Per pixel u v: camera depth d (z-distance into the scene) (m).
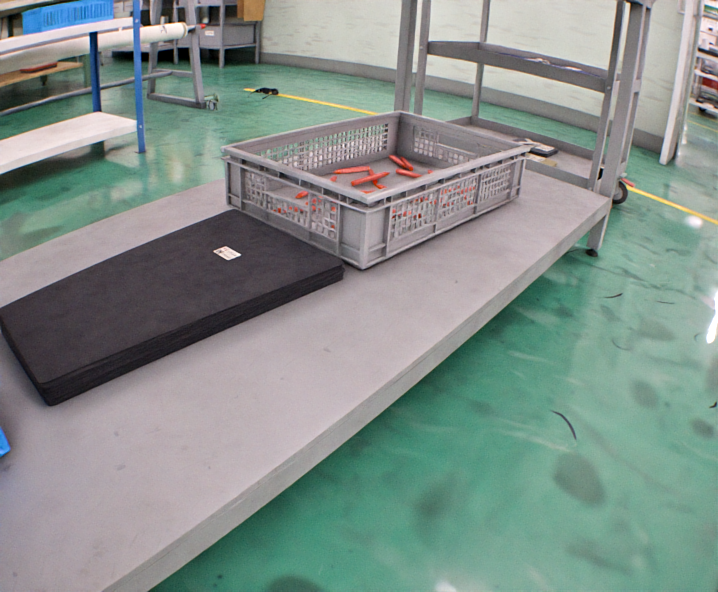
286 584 0.675
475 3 3.344
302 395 0.710
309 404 0.696
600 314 1.307
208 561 0.695
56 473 0.555
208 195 1.283
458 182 1.118
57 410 0.642
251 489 0.582
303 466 0.652
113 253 1.015
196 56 2.895
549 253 1.137
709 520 0.756
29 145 1.949
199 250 0.956
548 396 1.036
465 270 1.024
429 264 1.036
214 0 4.271
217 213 1.191
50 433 0.607
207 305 0.808
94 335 0.725
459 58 1.794
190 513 0.537
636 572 0.686
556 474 0.862
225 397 0.696
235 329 0.825
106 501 0.534
